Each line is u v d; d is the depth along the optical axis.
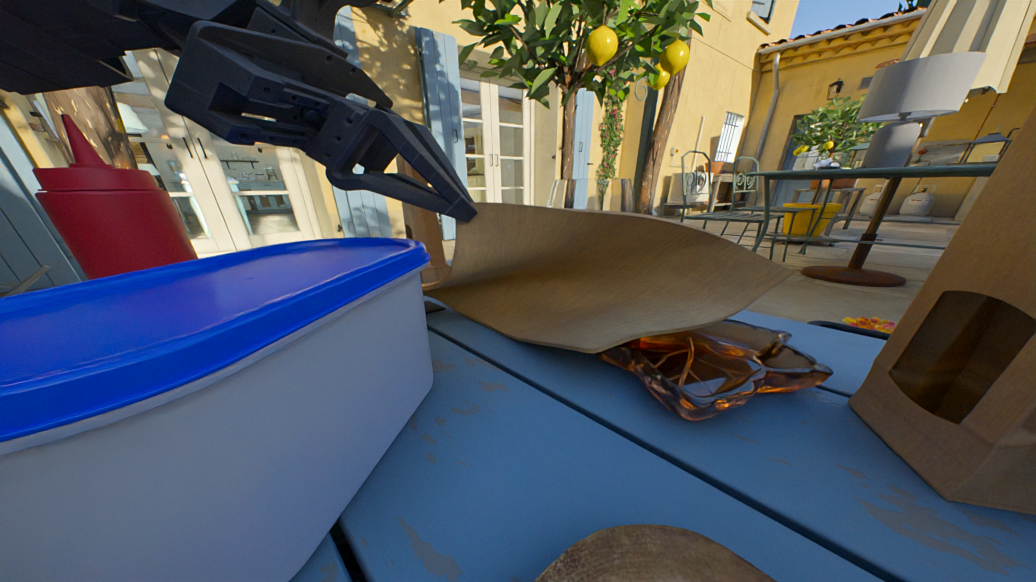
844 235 3.631
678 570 0.103
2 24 0.158
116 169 0.193
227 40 0.126
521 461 0.166
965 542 0.127
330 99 0.163
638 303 0.309
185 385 0.070
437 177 0.187
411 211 0.385
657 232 0.270
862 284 1.865
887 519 0.136
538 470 0.161
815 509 0.140
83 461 0.066
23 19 0.159
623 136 4.979
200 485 0.082
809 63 5.729
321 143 0.173
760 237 1.776
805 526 0.134
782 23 6.043
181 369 0.070
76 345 0.077
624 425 0.190
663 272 0.310
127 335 0.082
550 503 0.144
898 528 0.132
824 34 5.158
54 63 0.184
